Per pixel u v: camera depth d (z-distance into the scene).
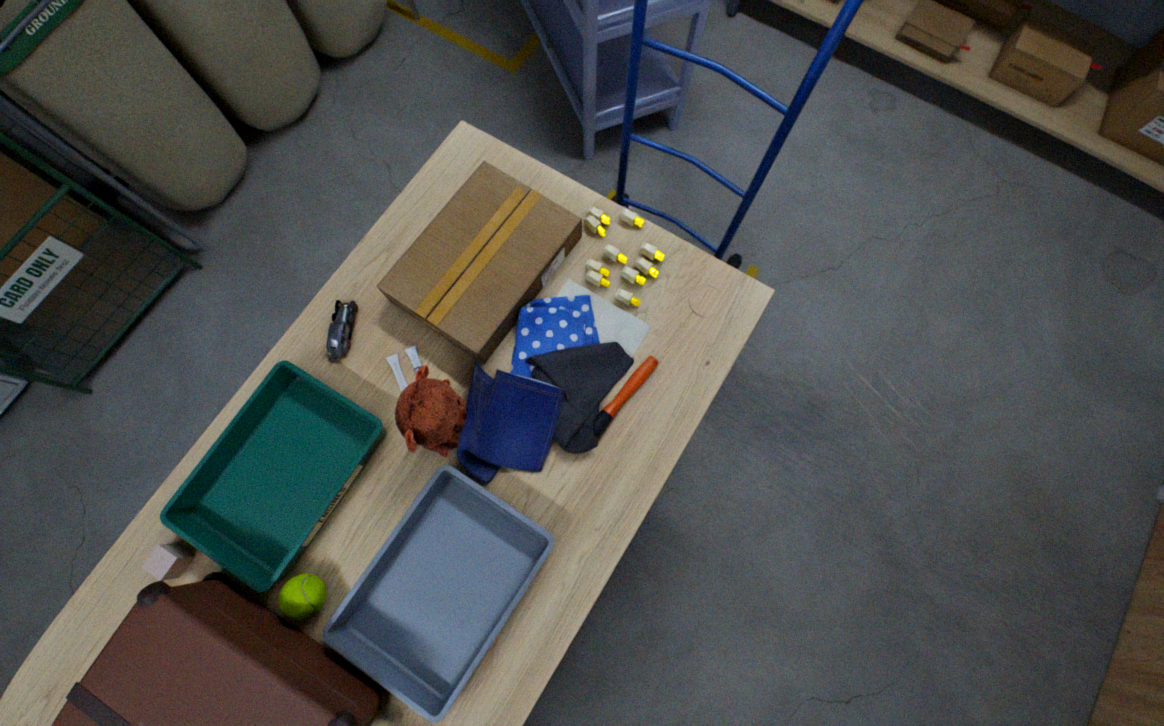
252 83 1.765
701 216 1.989
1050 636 1.614
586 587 0.841
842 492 1.725
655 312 0.965
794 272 1.932
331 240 1.949
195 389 1.796
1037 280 1.934
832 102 2.134
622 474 0.888
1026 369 1.842
